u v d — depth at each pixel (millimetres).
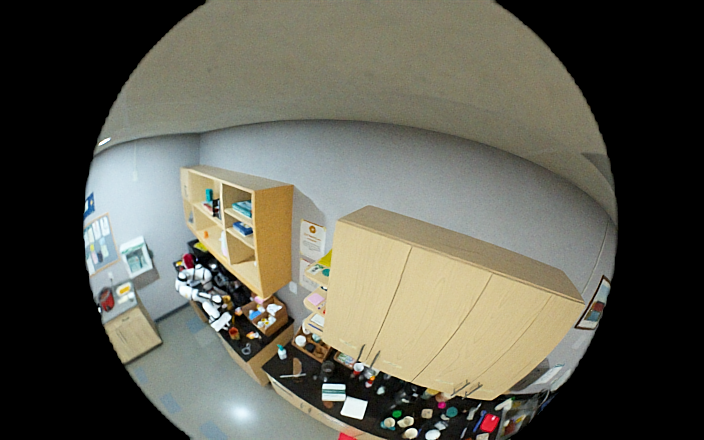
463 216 785
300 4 101
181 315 1991
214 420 830
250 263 1490
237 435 784
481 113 348
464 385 597
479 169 692
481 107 314
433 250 593
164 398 619
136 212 1268
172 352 1363
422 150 794
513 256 634
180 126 1003
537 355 411
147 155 1224
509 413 626
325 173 1074
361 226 698
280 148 1187
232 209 1238
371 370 1237
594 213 362
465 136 655
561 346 516
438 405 919
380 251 665
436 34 132
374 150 902
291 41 193
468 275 532
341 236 727
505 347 499
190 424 533
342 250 743
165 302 1789
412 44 173
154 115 451
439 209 833
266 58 245
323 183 1099
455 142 711
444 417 778
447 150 740
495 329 513
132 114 281
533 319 424
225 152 1554
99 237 681
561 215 514
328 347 1462
